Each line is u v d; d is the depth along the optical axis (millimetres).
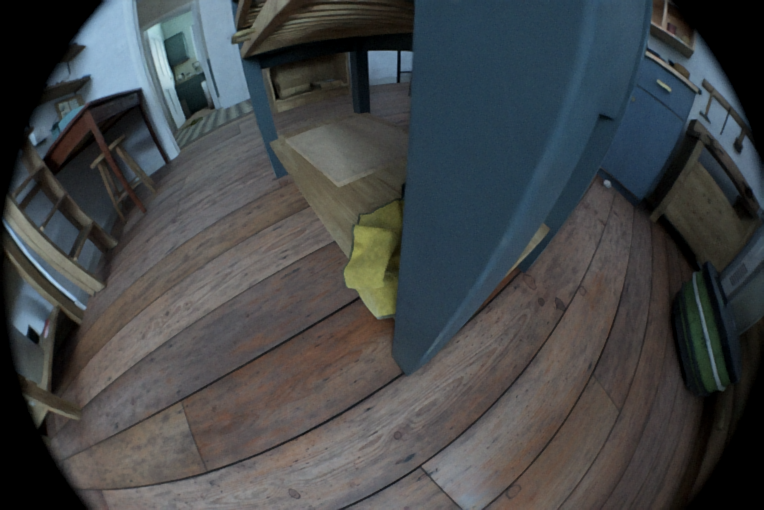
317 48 449
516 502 191
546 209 70
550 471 215
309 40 382
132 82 416
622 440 196
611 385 290
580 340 369
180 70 2043
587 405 280
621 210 693
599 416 256
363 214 367
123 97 354
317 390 338
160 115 807
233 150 948
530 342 381
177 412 262
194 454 217
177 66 1911
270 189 677
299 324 410
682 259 519
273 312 423
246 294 445
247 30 135
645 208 765
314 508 203
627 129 543
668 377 234
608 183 775
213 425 268
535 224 73
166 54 1408
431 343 159
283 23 136
